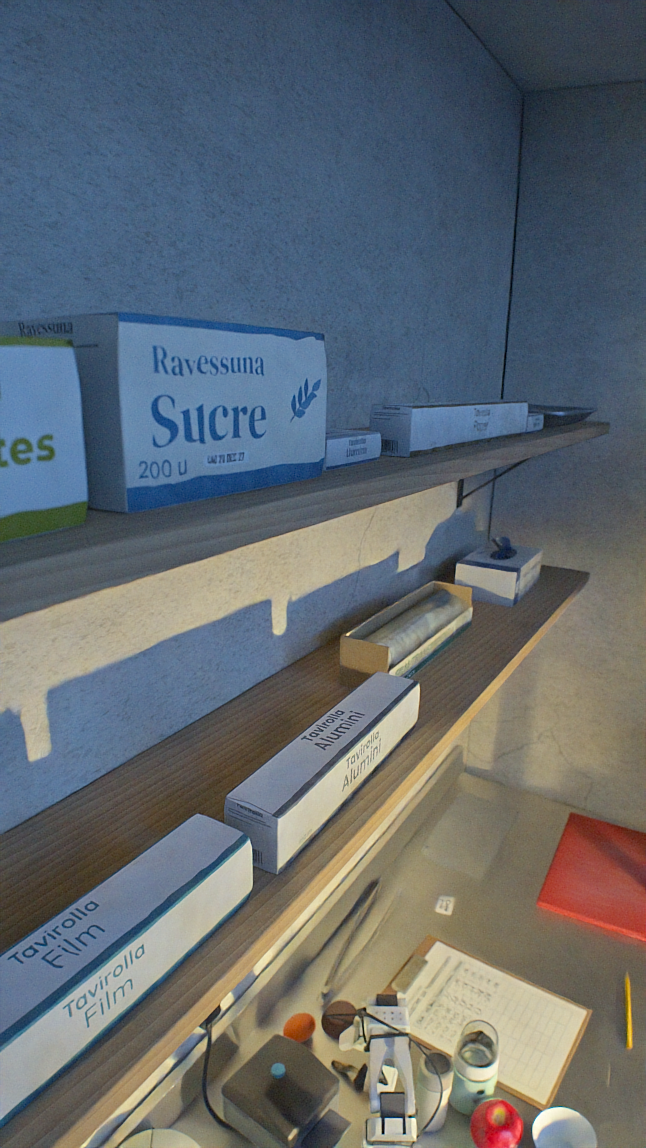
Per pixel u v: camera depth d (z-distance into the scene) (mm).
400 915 1362
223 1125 926
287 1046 961
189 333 399
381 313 1084
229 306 778
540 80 1399
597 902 1378
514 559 1385
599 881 1440
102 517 379
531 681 1818
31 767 652
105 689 719
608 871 1471
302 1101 887
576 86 1413
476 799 1755
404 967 1229
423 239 1167
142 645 755
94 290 618
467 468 737
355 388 1054
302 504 466
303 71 809
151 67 615
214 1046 991
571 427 1255
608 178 1437
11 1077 361
